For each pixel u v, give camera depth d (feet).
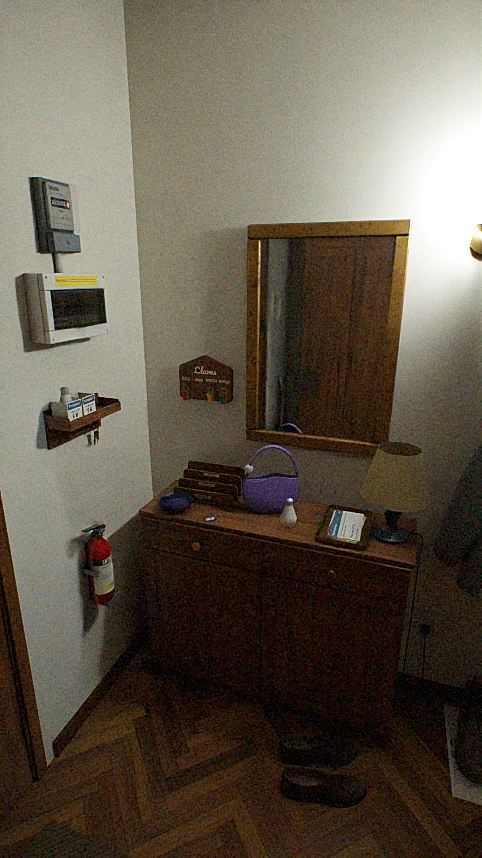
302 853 4.709
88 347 5.398
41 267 4.598
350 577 5.160
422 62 4.517
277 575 5.490
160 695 6.476
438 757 5.656
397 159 4.819
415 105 4.634
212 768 5.519
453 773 5.465
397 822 4.980
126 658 6.910
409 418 5.530
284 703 6.027
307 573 5.338
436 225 4.867
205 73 5.217
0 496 4.380
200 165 5.526
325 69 4.811
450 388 5.277
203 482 6.225
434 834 4.874
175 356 6.375
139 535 6.968
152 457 7.002
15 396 4.470
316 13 4.699
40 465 4.883
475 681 5.946
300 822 4.977
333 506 5.996
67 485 5.319
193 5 5.063
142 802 5.159
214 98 5.260
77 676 5.900
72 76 4.704
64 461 5.226
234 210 5.539
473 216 4.733
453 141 4.612
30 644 5.038
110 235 5.549
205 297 5.980
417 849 4.746
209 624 6.108
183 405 6.555
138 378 6.468
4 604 4.625
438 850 4.738
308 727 6.025
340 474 6.036
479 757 5.470
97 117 5.114
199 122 5.390
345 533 5.358
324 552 5.195
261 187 5.359
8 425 4.430
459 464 5.483
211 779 5.398
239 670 6.155
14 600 4.691
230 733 5.942
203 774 5.452
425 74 4.536
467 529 5.141
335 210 5.160
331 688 5.722
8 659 4.769
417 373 5.353
